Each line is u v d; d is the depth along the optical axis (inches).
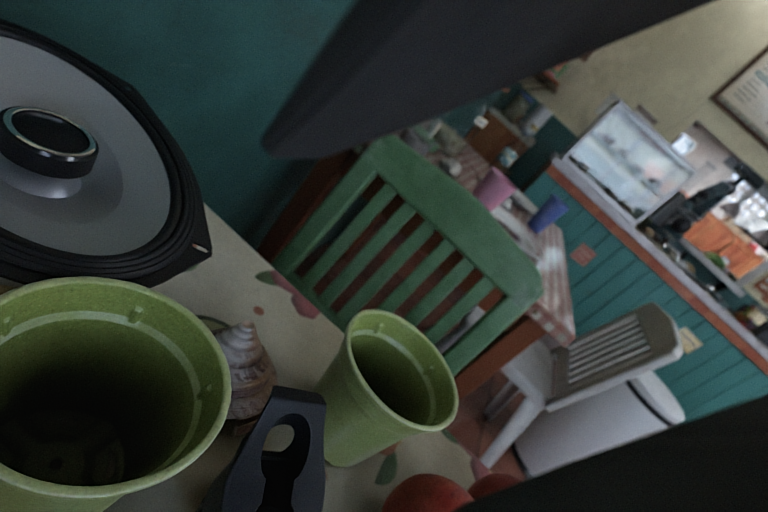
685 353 103.13
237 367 10.42
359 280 80.12
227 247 15.60
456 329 57.30
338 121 2.33
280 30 24.89
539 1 2.00
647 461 2.43
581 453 66.55
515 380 54.78
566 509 2.25
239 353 10.47
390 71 2.05
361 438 10.93
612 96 140.57
